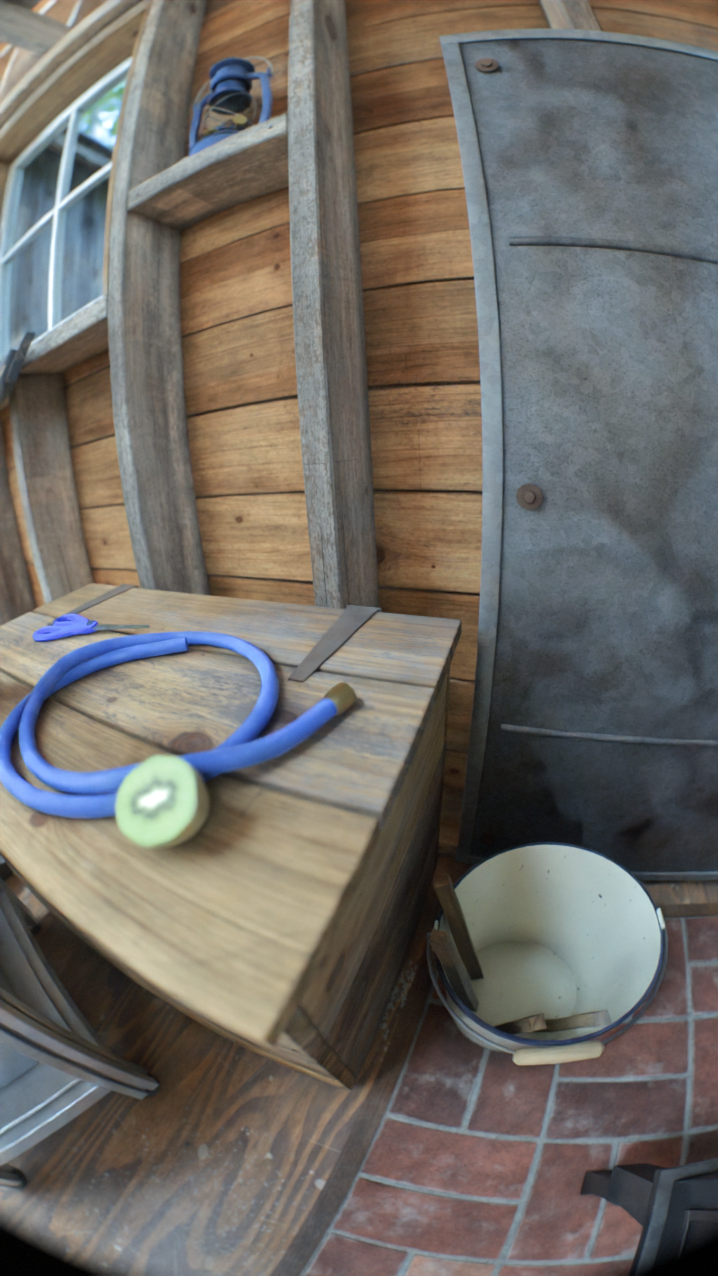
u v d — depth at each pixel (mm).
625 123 210
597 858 432
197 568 821
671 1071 240
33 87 323
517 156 277
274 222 538
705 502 355
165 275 592
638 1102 216
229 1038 346
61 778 226
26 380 716
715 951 393
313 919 168
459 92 249
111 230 479
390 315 554
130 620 529
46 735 293
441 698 472
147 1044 345
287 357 630
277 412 672
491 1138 227
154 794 202
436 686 364
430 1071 338
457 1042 377
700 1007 315
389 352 577
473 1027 309
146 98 357
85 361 775
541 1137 213
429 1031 399
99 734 301
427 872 562
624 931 372
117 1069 232
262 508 750
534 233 314
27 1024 166
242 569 815
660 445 355
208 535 816
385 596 731
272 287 589
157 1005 414
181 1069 319
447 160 418
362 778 263
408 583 706
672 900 520
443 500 636
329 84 329
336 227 442
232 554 811
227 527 792
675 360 316
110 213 469
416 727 310
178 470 737
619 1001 285
